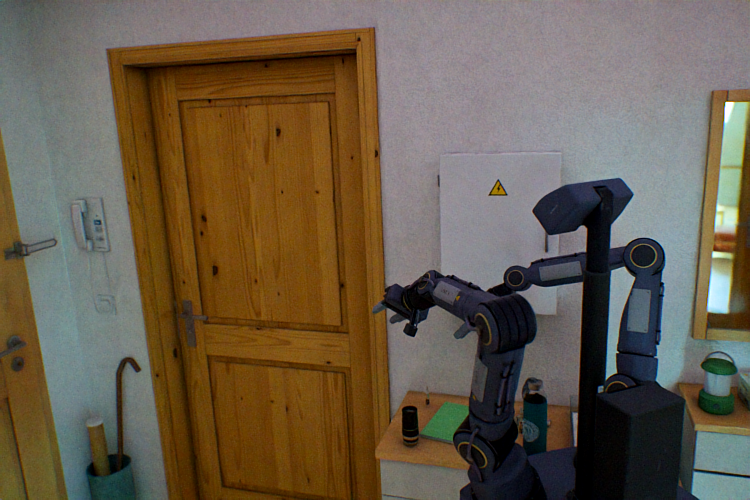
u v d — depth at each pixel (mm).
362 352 2325
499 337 1045
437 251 2030
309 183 2227
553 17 1763
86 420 2635
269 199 2289
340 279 2292
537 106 1833
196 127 2307
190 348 2555
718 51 1666
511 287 1578
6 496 2228
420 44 1888
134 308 2452
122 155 2277
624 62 1738
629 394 1139
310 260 2300
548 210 1171
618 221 1843
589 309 1200
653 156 1774
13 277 2229
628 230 1841
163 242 2438
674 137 1746
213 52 2077
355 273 2256
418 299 1398
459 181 1849
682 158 1753
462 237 1887
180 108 2316
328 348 2364
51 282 2433
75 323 2559
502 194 1821
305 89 2145
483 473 1274
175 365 2538
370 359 2322
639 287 1435
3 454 2211
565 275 1524
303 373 2427
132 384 2549
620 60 1740
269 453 2569
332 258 2272
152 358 2468
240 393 2539
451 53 1868
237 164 2294
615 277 1885
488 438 1222
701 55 1679
